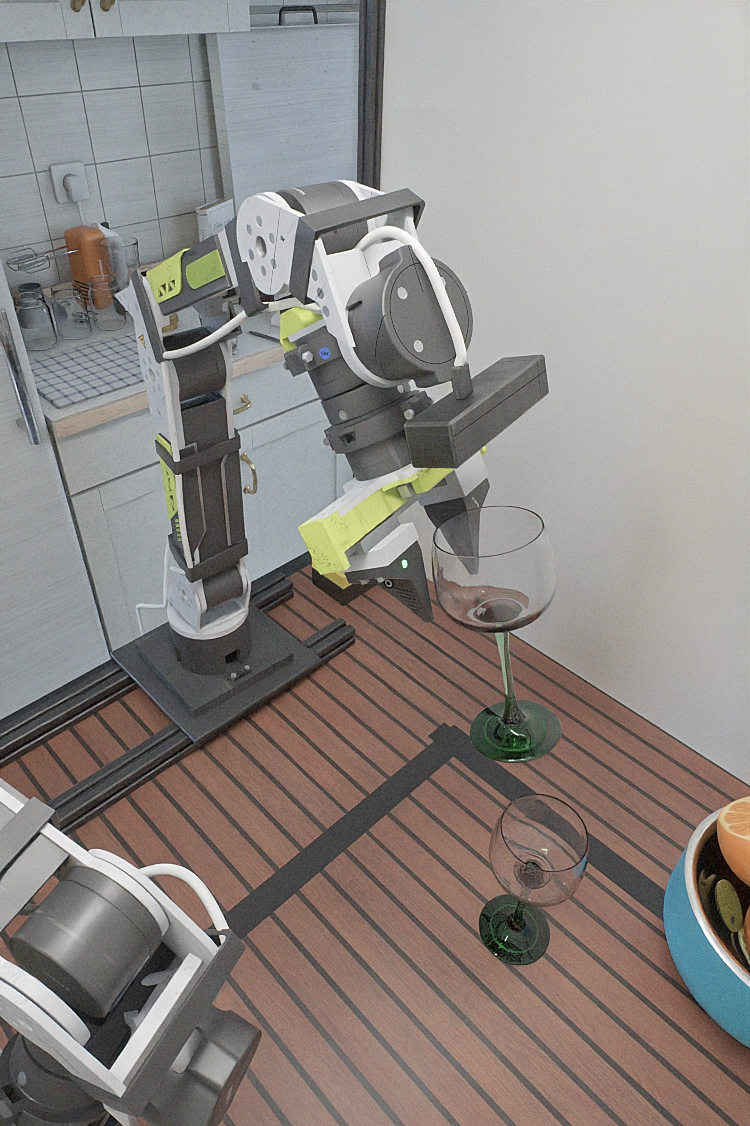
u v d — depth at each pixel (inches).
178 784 32.97
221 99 74.16
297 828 31.46
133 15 56.52
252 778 33.30
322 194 17.38
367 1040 25.39
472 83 28.77
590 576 35.10
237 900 29.02
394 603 42.48
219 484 29.33
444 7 28.27
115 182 74.04
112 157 72.74
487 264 31.80
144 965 15.10
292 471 77.73
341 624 39.39
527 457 34.76
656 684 35.02
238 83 76.11
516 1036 25.59
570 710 36.74
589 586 35.41
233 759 34.06
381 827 31.58
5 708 64.91
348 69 84.13
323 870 30.05
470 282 32.84
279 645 36.88
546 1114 23.89
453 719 36.14
